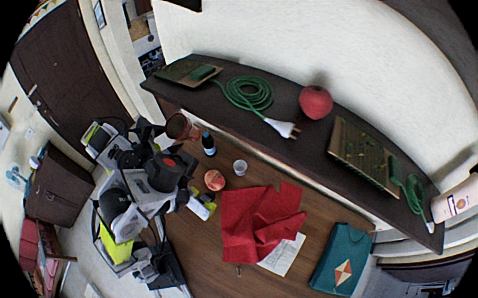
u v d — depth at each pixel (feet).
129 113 5.413
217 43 1.193
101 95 3.632
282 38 0.870
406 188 0.597
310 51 0.836
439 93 0.271
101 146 0.682
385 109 0.741
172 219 1.777
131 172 0.604
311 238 1.700
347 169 0.683
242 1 0.731
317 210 1.929
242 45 1.095
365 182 0.639
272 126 0.818
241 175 2.208
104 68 3.156
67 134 2.645
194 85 0.941
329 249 1.511
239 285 1.339
